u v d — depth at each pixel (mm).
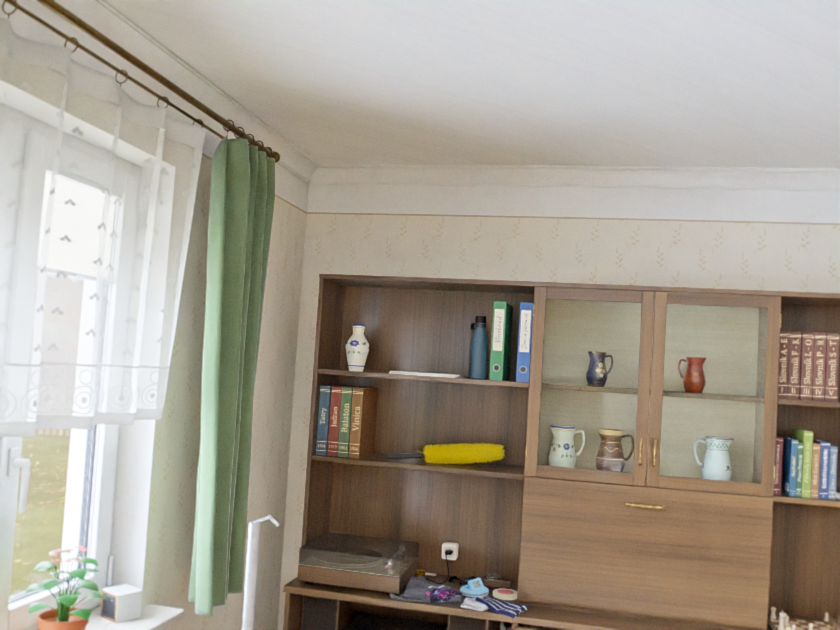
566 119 2667
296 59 2276
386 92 2512
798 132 2632
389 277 3150
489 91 2445
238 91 2586
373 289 3475
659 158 3065
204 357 2369
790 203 3129
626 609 2852
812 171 3057
